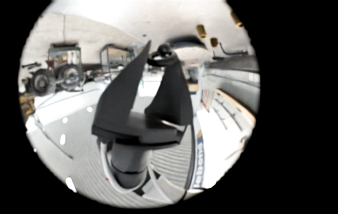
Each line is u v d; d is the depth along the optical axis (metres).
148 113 0.103
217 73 0.417
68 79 0.779
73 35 0.546
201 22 0.053
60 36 0.357
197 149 0.522
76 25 0.398
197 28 0.073
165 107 0.060
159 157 2.136
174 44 0.199
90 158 1.775
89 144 2.839
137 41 1.534
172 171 1.127
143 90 13.164
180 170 1.018
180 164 1.339
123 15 0.066
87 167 1.095
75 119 5.666
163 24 0.095
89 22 0.483
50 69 0.679
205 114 0.696
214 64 0.450
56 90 1.356
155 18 0.078
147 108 0.113
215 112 0.399
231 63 0.162
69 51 0.700
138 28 0.111
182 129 3.652
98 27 0.674
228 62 0.198
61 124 3.859
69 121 4.960
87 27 0.561
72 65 1.563
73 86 1.669
